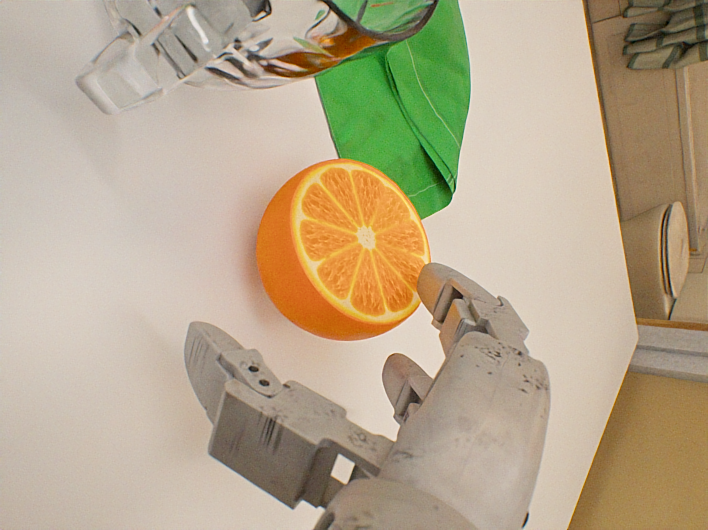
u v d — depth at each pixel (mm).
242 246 295
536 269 588
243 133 292
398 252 282
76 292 231
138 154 249
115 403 246
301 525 339
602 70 2924
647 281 2633
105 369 242
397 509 112
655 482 857
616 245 798
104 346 241
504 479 133
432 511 114
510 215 535
